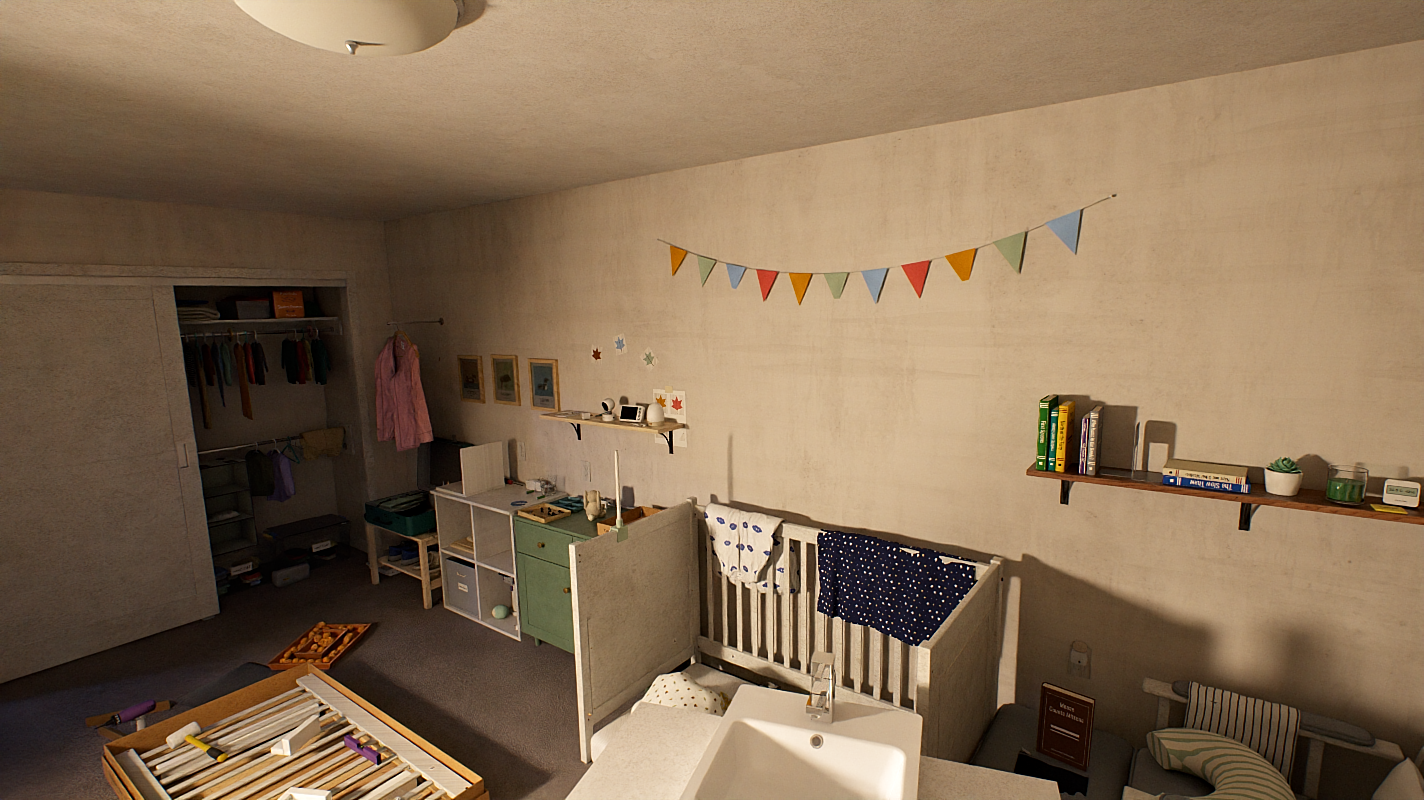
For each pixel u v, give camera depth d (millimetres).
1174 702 2193
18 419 3326
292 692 3069
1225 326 1981
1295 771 2026
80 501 3534
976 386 2432
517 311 3940
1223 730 1984
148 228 3657
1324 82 1786
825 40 1597
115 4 1336
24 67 1663
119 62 1643
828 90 1977
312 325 5033
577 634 2604
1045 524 2355
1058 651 2387
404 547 4484
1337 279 1823
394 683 3290
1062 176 2179
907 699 2769
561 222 3614
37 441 3386
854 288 2662
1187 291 2024
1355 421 1841
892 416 2640
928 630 2497
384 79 1804
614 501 3664
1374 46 1711
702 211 3050
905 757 1398
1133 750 2201
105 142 2400
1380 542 1844
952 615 1941
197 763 2596
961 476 2509
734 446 3124
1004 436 2398
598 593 2684
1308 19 1532
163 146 2474
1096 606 2293
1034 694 2458
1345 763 1953
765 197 2846
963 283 2410
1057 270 2225
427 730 2918
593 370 3622
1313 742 1893
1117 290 2131
